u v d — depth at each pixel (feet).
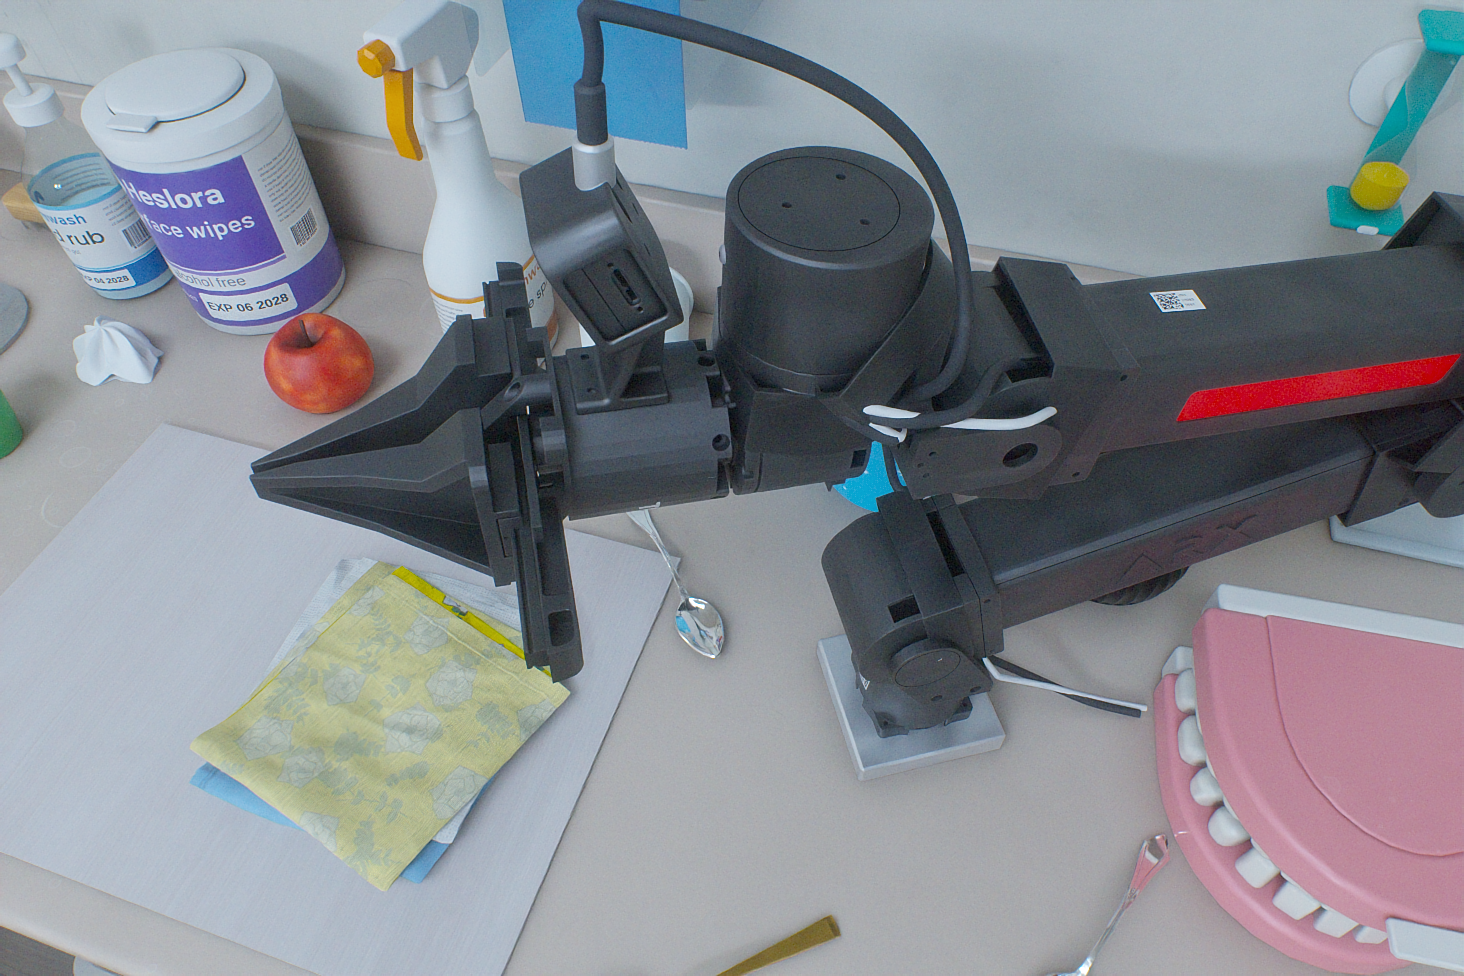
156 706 1.863
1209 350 1.148
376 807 1.659
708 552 2.093
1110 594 1.920
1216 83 1.821
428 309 2.603
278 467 1.032
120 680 1.899
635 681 1.900
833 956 1.582
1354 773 1.446
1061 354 1.079
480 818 1.720
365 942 1.592
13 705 1.866
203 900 1.636
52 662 1.925
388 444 1.081
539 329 1.080
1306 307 1.207
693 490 1.087
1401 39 1.674
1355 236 1.955
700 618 1.980
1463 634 1.593
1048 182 2.073
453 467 0.963
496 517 0.988
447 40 1.846
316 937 1.597
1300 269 1.258
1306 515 1.488
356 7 2.276
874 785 1.763
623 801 1.749
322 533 2.121
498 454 1.033
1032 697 1.870
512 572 1.064
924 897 1.639
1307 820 1.403
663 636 1.963
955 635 1.444
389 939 1.595
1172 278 1.232
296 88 2.516
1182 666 1.802
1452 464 1.359
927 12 1.887
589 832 1.714
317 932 1.602
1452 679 1.542
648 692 1.885
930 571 1.447
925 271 0.976
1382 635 1.594
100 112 2.155
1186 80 1.833
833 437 1.057
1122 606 1.997
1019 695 1.873
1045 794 1.750
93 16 2.543
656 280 0.875
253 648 1.941
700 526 2.137
